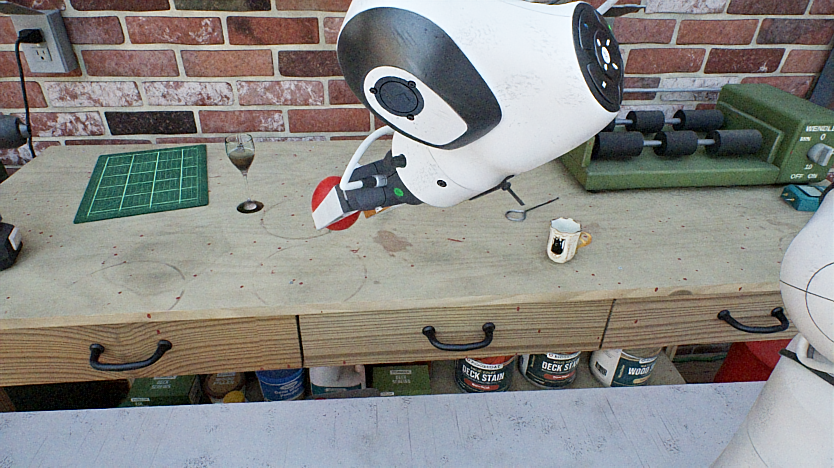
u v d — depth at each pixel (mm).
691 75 1275
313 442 544
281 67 1162
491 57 287
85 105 1165
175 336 743
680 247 837
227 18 1097
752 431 396
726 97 1140
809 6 1211
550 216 916
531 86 294
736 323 807
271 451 534
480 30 282
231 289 720
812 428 340
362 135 1274
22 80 998
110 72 1132
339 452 535
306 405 585
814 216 273
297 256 793
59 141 1207
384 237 845
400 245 825
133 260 775
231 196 956
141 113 1188
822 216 262
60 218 876
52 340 724
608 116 305
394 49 279
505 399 598
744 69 1276
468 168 370
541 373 1410
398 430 559
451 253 809
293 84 1186
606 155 990
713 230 885
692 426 571
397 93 301
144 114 1189
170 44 1117
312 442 544
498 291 729
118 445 537
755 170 993
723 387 620
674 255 816
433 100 296
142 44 1112
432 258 796
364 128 1261
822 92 1298
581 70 285
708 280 761
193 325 735
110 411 573
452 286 736
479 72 291
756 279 765
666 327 835
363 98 313
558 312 793
